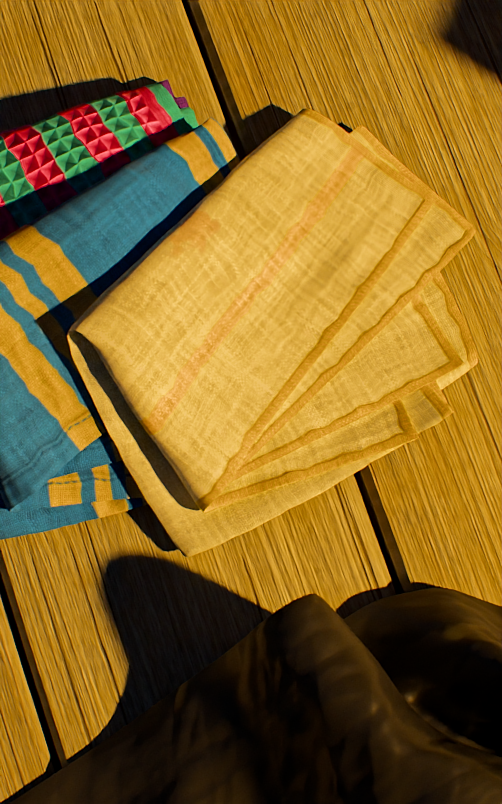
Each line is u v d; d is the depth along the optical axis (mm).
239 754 463
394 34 542
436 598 484
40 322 480
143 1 546
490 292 519
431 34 542
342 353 507
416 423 501
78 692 489
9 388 476
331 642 446
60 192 496
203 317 489
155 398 476
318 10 544
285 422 499
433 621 475
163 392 478
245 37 542
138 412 477
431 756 430
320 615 450
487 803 428
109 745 481
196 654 492
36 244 476
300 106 536
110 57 541
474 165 530
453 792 427
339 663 442
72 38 542
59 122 507
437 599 483
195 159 503
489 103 536
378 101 536
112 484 497
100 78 539
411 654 478
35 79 539
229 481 482
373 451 498
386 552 512
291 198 511
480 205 527
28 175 497
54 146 501
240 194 500
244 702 462
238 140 543
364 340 508
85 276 481
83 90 538
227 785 465
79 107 512
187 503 492
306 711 444
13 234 478
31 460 477
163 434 478
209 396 489
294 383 501
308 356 504
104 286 484
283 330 504
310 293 508
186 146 501
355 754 435
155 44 542
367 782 434
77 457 493
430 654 473
